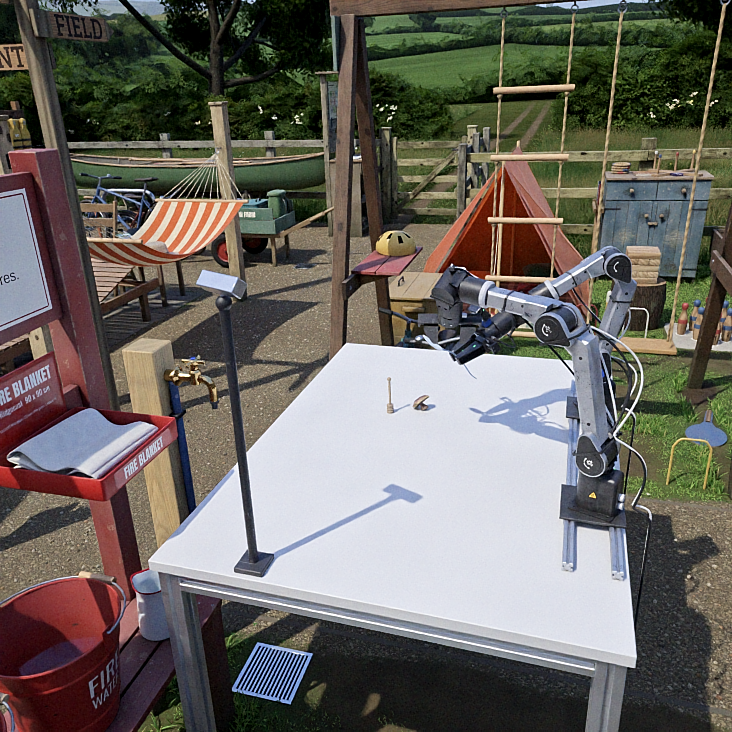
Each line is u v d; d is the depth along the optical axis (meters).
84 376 1.592
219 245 7.020
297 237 8.431
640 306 4.812
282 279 6.587
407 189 11.005
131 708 1.530
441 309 1.515
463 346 1.728
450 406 1.941
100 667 1.394
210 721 1.552
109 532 1.770
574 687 2.066
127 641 1.719
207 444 3.554
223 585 1.327
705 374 4.158
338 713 2.007
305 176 8.490
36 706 1.344
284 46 21.034
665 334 4.819
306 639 2.276
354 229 8.285
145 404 1.921
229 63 22.090
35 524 2.949
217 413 3.892
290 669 2.158
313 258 7.362
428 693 2.061
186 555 1.360
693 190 3.075
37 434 1.474
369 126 3.517
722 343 4.594
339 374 2.186
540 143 15.663
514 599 1.212
